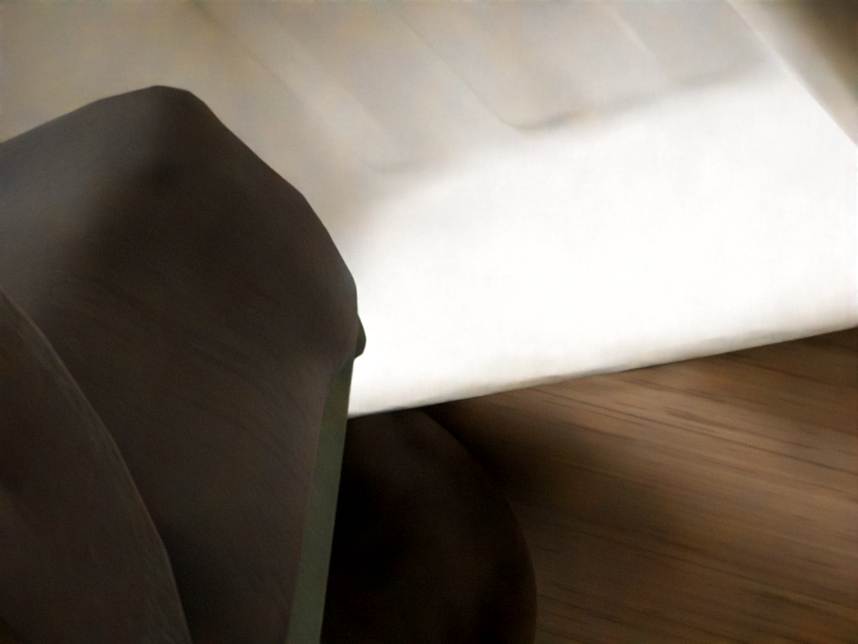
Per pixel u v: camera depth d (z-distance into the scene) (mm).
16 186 65
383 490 320
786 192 229
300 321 65
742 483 338
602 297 243
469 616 324
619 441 342
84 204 61
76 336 52
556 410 342
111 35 266
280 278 65
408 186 274
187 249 62
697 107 242
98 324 53
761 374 315
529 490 364
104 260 57
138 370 53
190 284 60
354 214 281
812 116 230
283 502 54
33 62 263
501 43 245
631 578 374
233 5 256
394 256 273
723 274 231
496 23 243
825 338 303
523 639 341
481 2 242
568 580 383
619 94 247
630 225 245
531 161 260
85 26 265
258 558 50
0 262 57
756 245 229
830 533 340
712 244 234
